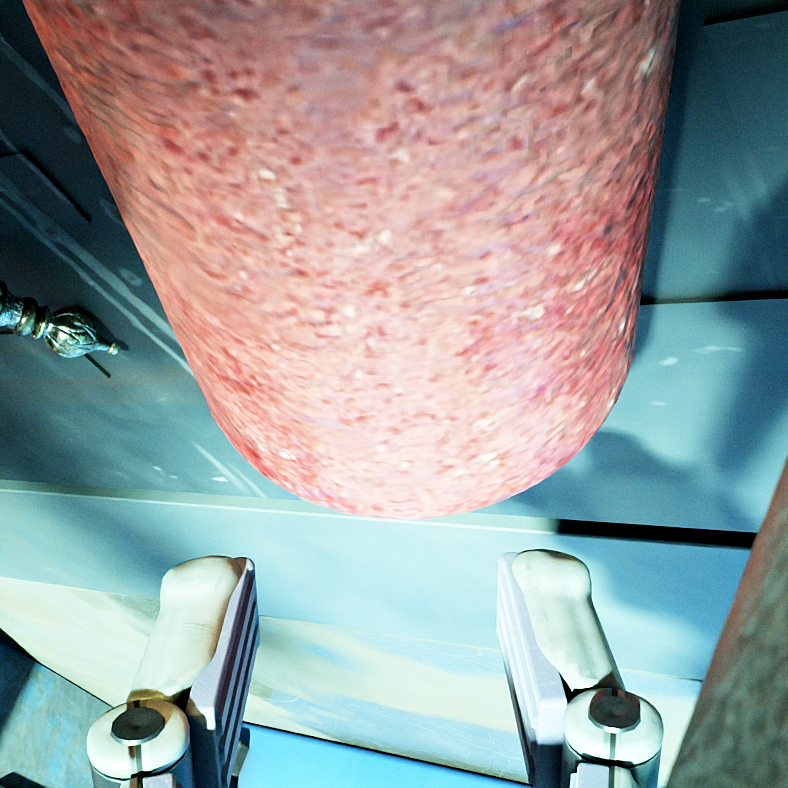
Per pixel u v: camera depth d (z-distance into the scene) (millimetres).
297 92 91
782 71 157
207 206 107
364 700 550
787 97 161
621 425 254
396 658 470
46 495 439
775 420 232
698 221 190
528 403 141
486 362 129
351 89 91
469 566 356
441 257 111
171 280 128
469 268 113
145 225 121
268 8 84
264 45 88
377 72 90
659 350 223
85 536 469
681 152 178
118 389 330
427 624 419
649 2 101
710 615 326
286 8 84
